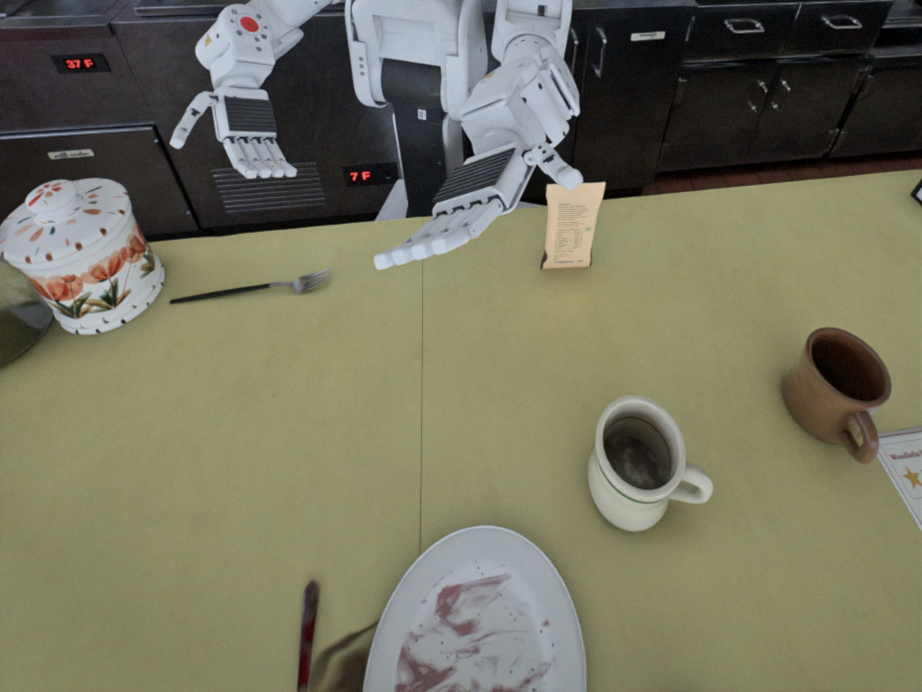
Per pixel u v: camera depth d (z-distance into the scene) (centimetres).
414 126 105.1
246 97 82.6
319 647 47.0
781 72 197.1
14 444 58.4
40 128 152.9
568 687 44.4
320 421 61.1
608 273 79.2
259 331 69.4
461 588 49.6
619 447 59.4
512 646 46.8
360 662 46.3
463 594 49.3
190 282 74.7
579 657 45.7
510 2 90.3
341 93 162.6
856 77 204.8
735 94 199.3
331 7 149.0
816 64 197.9
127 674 45.3
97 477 56.2
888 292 78.7
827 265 82.1
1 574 50.0
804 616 50.0
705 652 47.8
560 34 86.7
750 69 193.7
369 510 54.7
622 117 187.2
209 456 58.0
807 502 57.1
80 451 58.0
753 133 214.3
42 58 141.7
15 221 62.1
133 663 45.8
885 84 208.8
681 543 53.7
